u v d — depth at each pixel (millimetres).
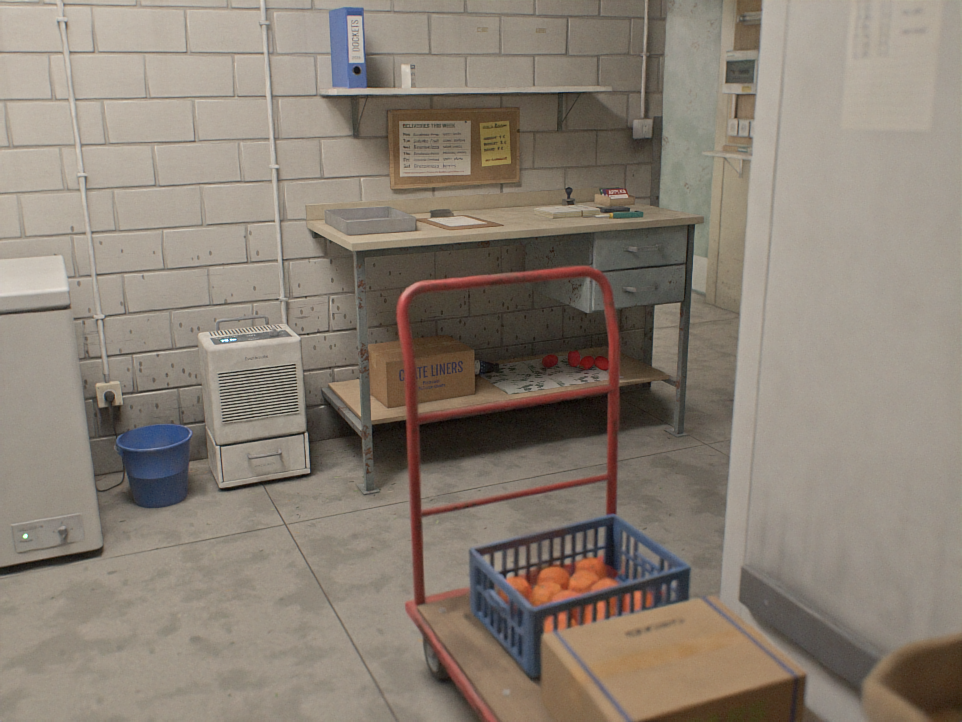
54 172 3242
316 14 3461
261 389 3359
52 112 3193
